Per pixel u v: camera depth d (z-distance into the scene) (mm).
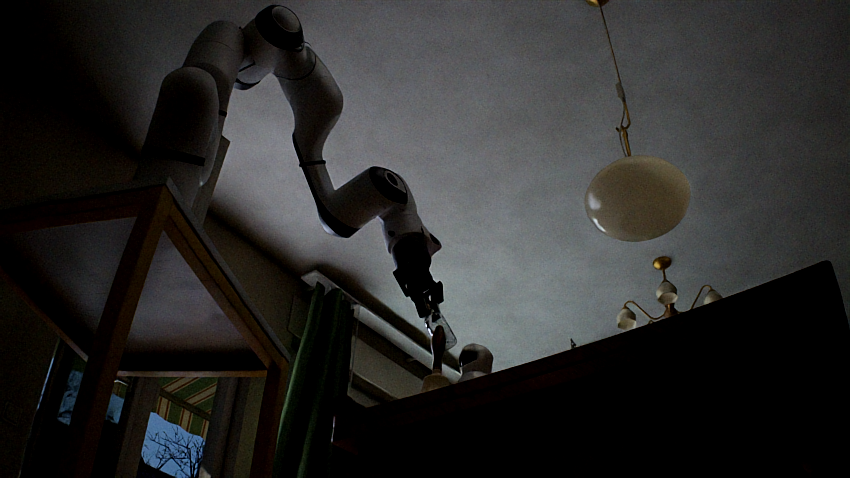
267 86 2903
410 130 3080
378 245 3736
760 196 3280
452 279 3949
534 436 1002
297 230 3668
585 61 2727
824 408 727
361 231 3650
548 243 3658
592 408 1008
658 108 2892
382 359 4381
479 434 1096
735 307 839
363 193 1405
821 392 741
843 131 2881
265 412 985
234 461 3134
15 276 892
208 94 1069
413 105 2965
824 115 2820
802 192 3232
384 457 1115
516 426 1066
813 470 708
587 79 2800
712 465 1217
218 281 861
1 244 858
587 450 1144
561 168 3219
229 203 3518
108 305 647
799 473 1252
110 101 2972
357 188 1411
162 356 1077
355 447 1169
